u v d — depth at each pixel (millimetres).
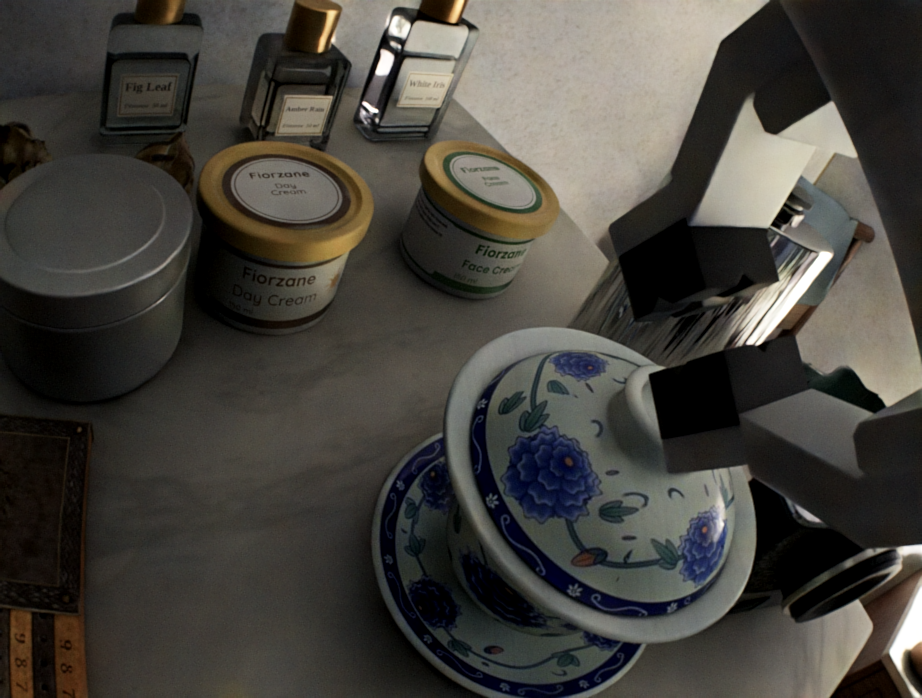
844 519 52
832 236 791
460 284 293
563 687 169
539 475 140
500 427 151
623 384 161
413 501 204
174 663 143
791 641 221
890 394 962
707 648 207
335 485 206
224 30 358
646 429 136
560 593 133
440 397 251
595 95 588
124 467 178
